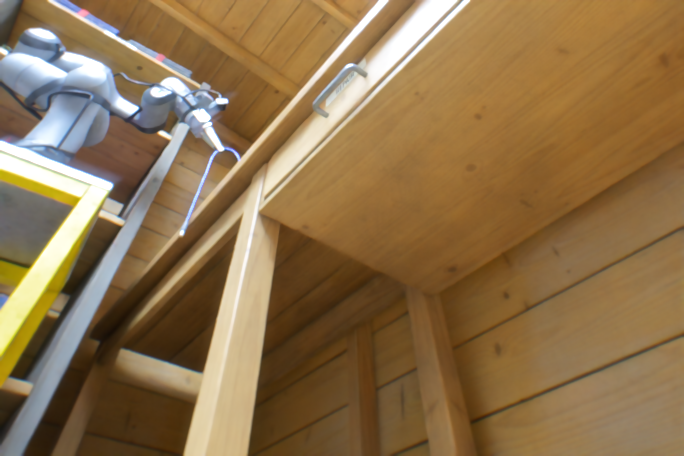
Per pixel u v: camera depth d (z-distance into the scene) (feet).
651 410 2.047
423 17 2.097
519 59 1.984
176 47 7.639
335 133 2.247
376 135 2.242
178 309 4.064
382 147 2.288
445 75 2.034
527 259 3.030
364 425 3.204
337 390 3.871
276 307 4.038
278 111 8.147
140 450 4.186
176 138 5.106
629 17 1.865
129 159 5.215
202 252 3.152
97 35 5.669
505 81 2.052
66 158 3.015
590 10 1.848
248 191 3.042
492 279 3.176
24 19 5.544
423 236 2.700
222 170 7.668
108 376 4.043
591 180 2.419
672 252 2.331
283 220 2.620
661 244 2.395
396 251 2.786
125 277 5.267
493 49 1.956
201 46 7.586
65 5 5.700
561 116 2.168
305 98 2.697
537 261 2.959
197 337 4.354
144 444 4.241
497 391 2.692
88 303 3.270
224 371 1.803
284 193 2.487
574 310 2.581
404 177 2.412
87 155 5.181
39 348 4.254
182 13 7.029
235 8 7.171
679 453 1.892
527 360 2.645
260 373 4.419
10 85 3.506
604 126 2.203
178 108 4.400
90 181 2.412
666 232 2.411
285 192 2.483
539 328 2.693
